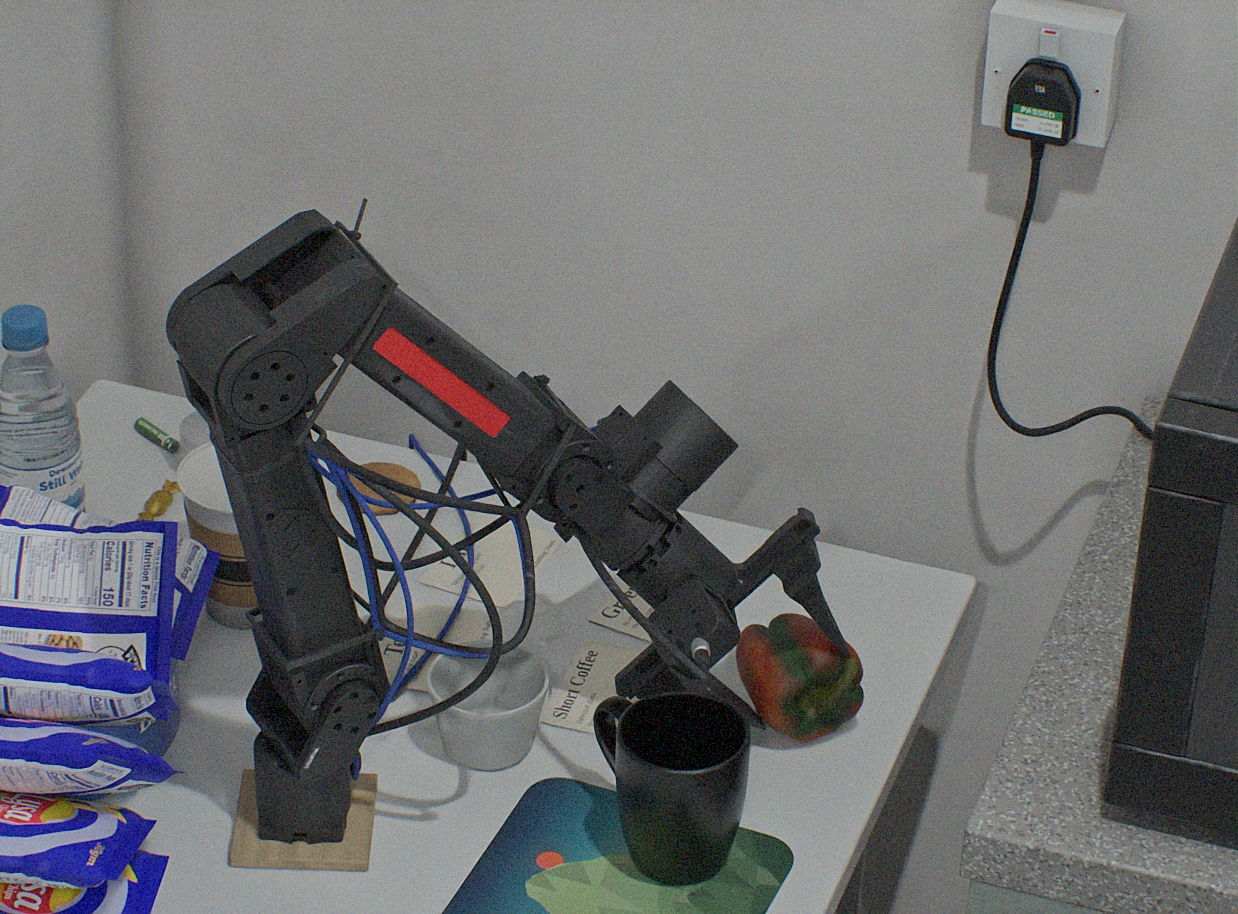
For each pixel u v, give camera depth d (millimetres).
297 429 2012
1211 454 1872
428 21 2485
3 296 2501
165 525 2165
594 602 2420
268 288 2022
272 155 2597
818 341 2518
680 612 2158
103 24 2563
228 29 2549
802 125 2424
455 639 2381
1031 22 2276
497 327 2612
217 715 2307
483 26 2471
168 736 2268
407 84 2520
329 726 2129
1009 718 2644
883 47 2368
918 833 2738
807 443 2571
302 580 2072
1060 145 2294
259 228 2639
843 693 2280
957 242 2432
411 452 2567
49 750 2036
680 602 2162
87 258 2626
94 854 2037
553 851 2200
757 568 2234
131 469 2541
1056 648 2175
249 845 2184
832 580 2447
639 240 2524
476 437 2086
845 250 2468
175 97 2599
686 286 2532
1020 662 2612
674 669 2151
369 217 2598
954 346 2479
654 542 2194
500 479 2121
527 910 2153
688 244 2512
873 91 2389
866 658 2374
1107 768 2015
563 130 2495
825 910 2163
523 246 2563
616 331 2576
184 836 2204
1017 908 2090
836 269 2479
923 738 2684
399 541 2474
